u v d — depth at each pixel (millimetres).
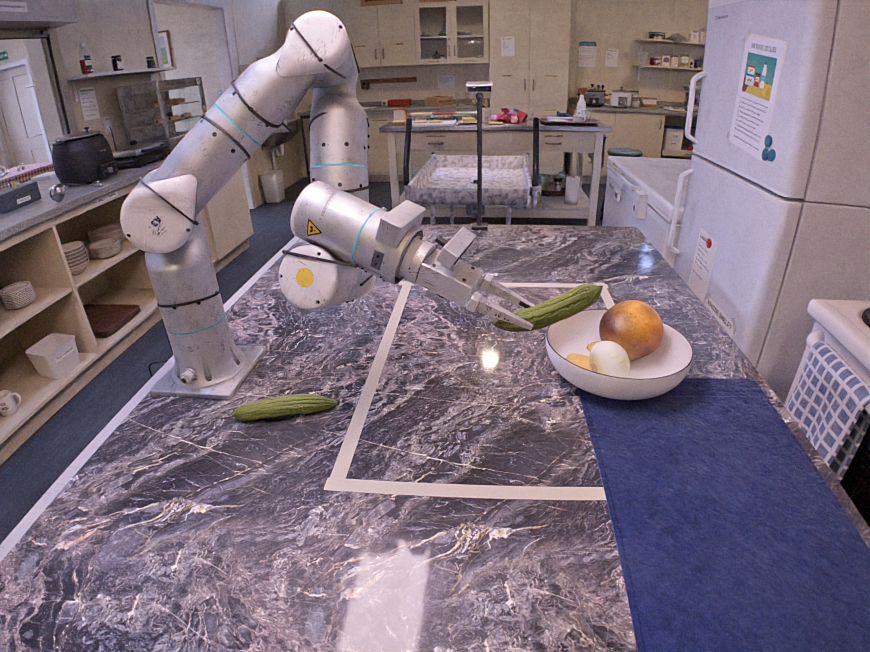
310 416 889
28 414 1865
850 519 601
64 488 720
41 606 529
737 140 1217
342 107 797
